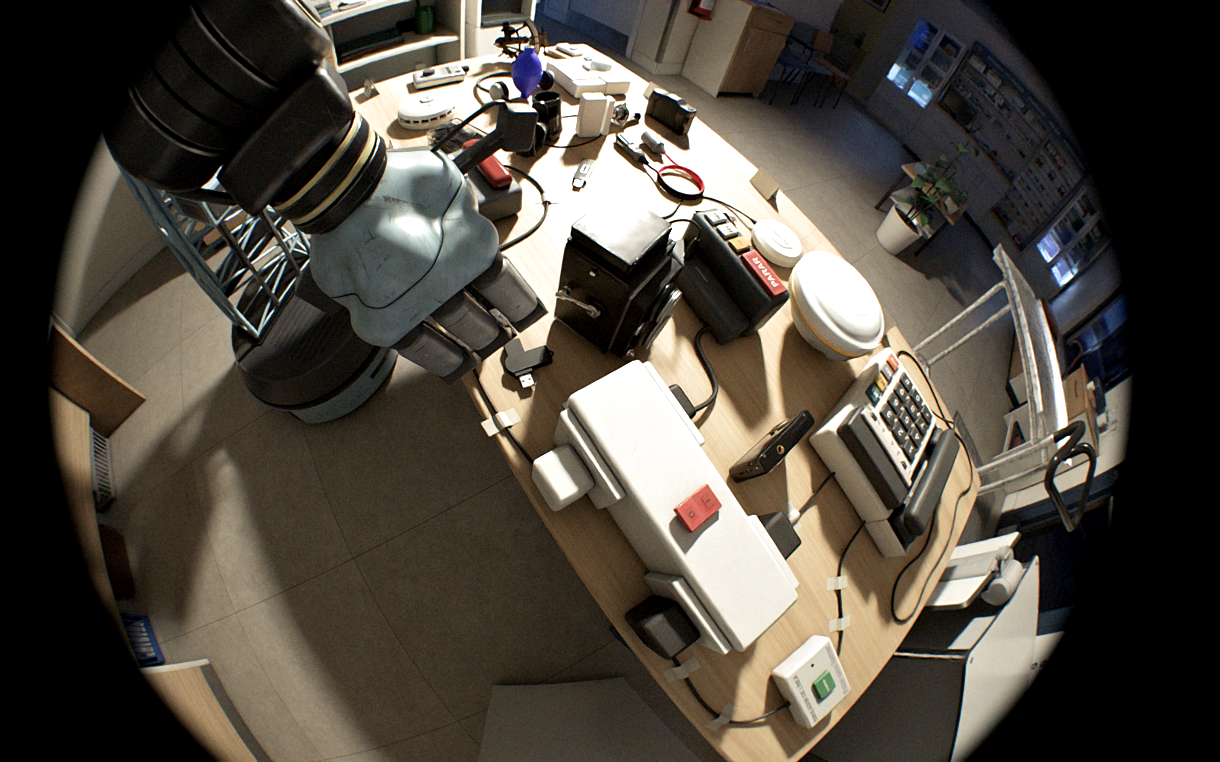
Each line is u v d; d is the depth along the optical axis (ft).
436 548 3.402
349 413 3.664
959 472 1.492
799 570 1.188
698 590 0.834
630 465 0.941
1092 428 2.461
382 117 1.910
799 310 1.402
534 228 1.622
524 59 1.849
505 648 3.087
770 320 1.640
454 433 3.923
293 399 2.977
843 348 1.328
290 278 3.181
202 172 0.268
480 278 0.665
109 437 2.587
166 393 3.243
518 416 1.284
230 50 0.169
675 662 0.996
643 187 1.879
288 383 2.863
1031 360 1.828
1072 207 4.905
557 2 9.274
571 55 2.468
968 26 5.253
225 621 2.377
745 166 2.172
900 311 6.073
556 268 1.564
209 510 2.889
